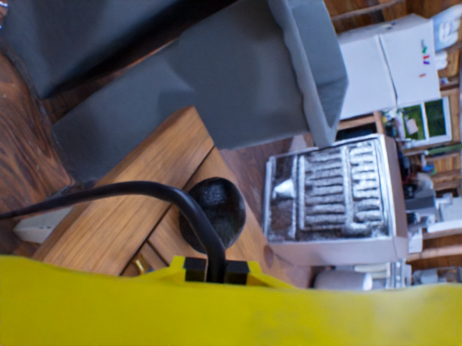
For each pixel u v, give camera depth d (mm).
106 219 224
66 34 536
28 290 53
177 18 560
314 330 55
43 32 563
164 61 479
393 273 3022
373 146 1866
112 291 63
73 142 709
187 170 318
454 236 3684
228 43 413
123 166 256
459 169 4051
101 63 694
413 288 78
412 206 2957
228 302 65
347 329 56
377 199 1699
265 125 456
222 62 430
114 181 236
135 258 237
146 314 55
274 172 2241
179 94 493
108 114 599
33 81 674
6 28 618
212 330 53
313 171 2032
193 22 701
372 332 54
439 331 54
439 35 2634
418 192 3038
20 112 772
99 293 60
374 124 4146
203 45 433
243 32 396
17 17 581
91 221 212
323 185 1937
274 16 349
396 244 1645
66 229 195
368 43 2766
